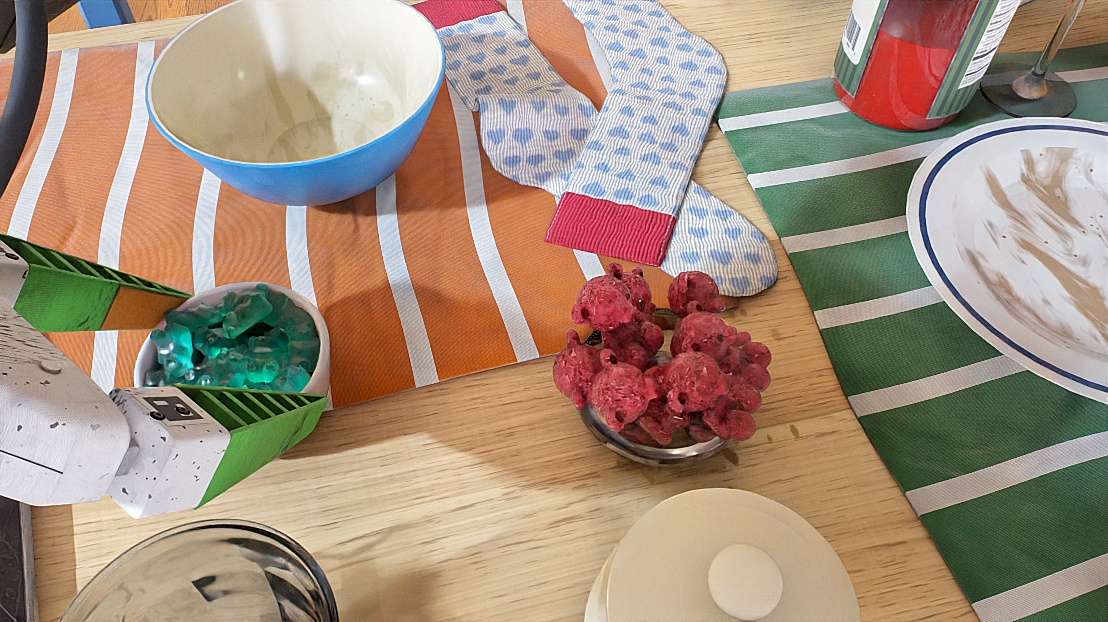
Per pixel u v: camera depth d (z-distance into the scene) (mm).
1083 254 436
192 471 253
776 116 511
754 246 446
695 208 460
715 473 369
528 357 403
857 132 502
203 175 483
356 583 339
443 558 346
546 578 341
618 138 491
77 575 342
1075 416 384
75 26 1876
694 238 446
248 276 436
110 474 236
